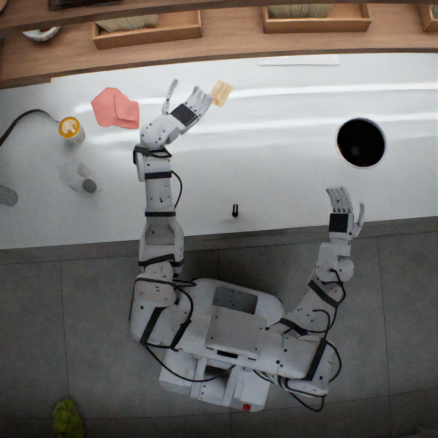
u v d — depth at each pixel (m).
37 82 1.812
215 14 1.541
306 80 1.819
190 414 2.517
